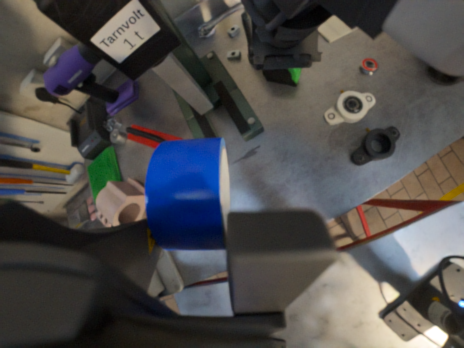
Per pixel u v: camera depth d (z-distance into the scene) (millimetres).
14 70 308
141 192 399
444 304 228
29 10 258
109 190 358
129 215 399
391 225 980
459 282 254
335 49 339
